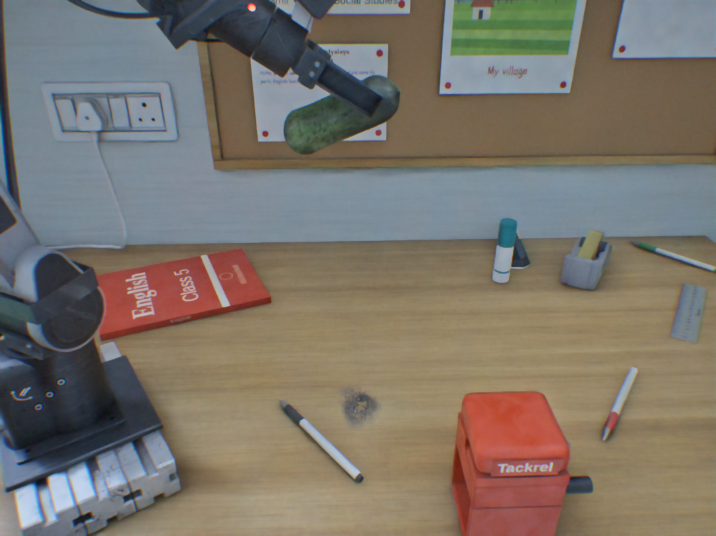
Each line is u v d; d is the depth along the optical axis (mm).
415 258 906
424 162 887
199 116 854
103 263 890
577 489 458
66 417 488
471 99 846
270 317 753
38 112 842
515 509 424
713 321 745
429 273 861
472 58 812
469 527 433
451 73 821
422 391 622
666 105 861
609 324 739
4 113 460
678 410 595
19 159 876
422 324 738
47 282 421
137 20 785
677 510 486
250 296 779
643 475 519
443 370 654
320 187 918
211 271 843
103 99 829
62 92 820
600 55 821
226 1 519
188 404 603
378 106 586
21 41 792
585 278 809
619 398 599
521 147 886
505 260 815
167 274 835
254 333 720
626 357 676
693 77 842
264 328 730
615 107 860
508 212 953
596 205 953
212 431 568
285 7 770
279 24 540
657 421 581
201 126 861
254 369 656
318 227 953
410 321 745
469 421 428
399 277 850
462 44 802
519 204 946
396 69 820
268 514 482
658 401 608
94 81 823
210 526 471
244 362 667
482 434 410
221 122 848
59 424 490
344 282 837
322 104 609
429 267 879
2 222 399
